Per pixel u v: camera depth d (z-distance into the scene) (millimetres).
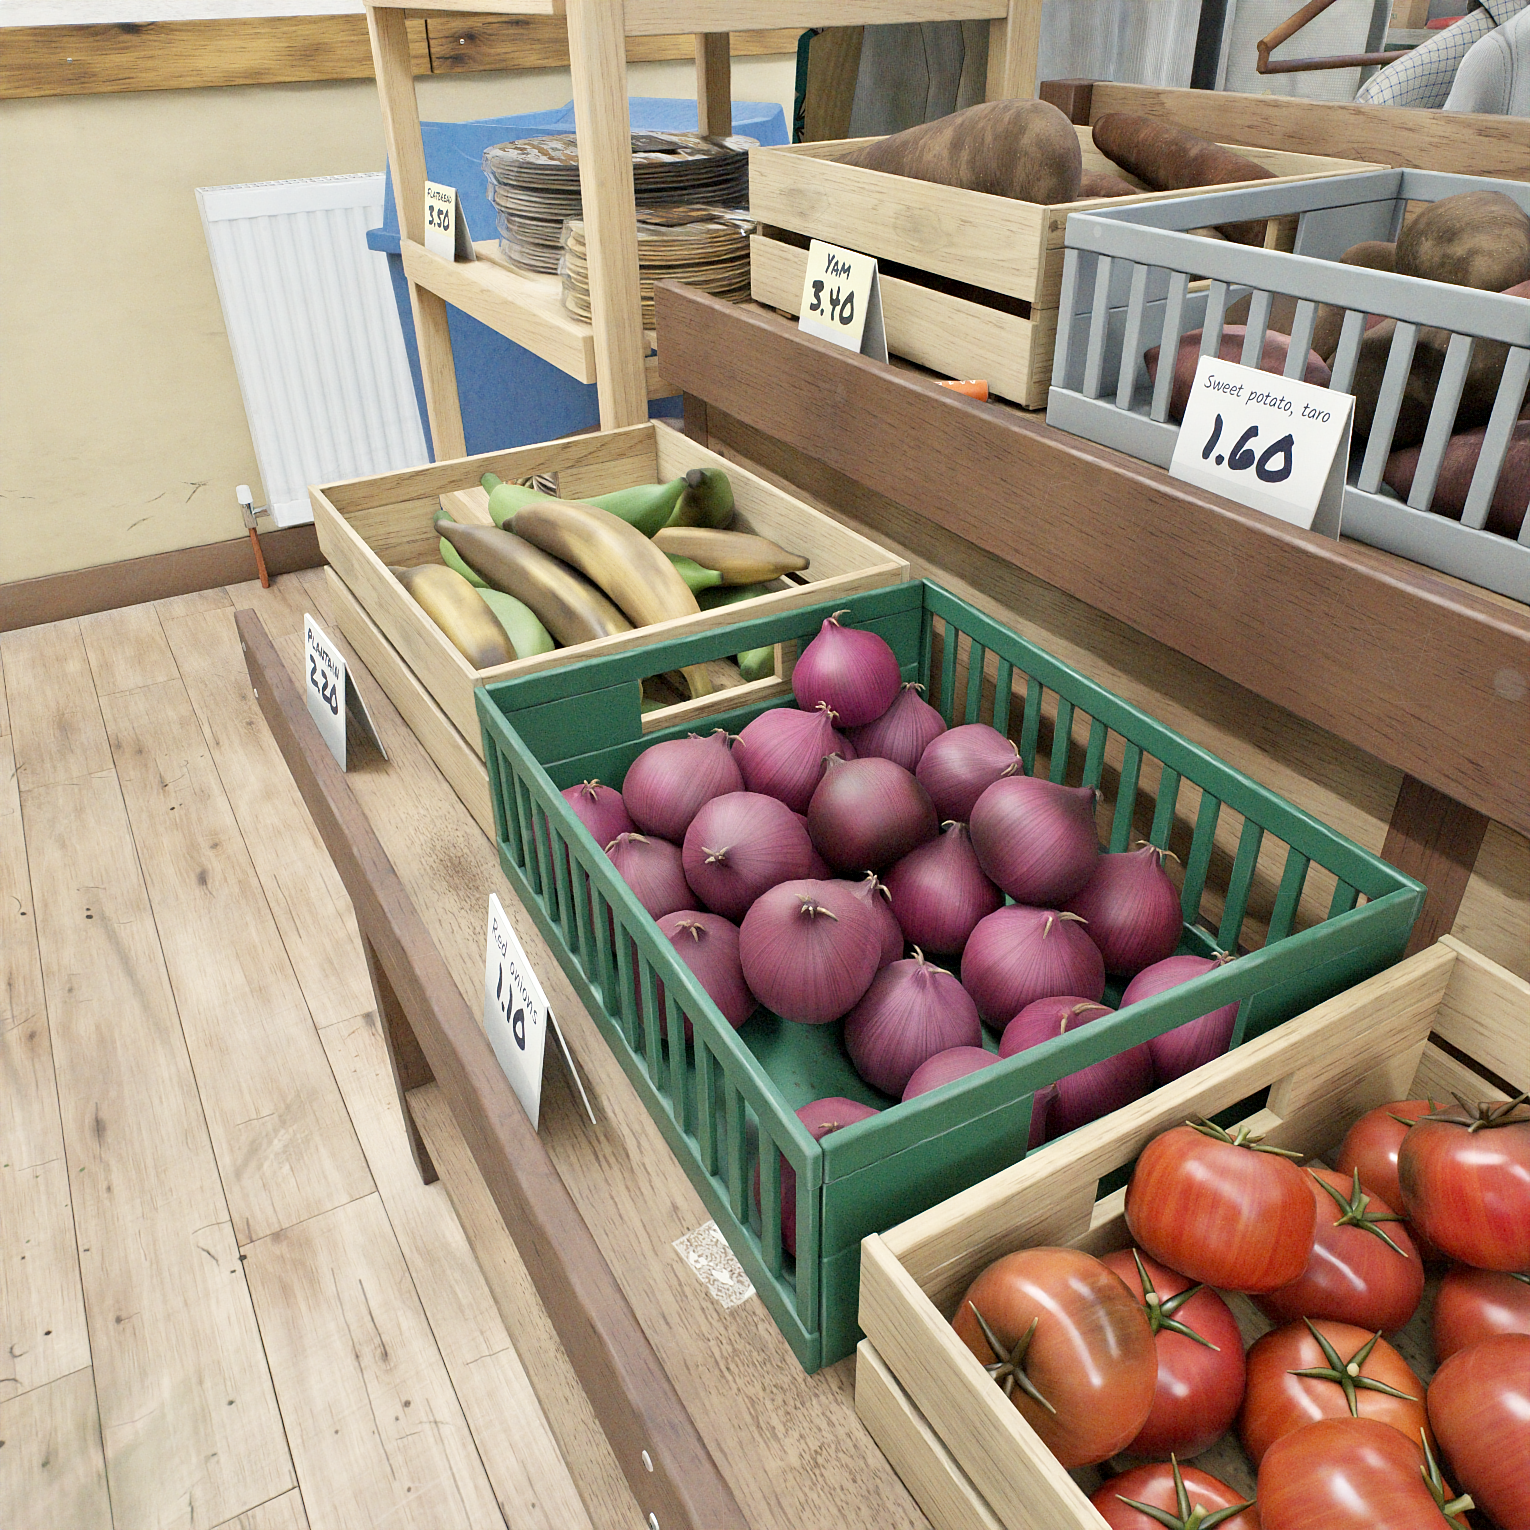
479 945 687
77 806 1908
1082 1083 520
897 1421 423
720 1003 578
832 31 1707
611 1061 612
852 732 767
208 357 2384
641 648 715
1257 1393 415
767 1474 444
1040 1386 380
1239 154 941
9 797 1933
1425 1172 433
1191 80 1371
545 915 670
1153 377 731
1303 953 496
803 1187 424
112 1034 1495
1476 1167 420
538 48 2397
